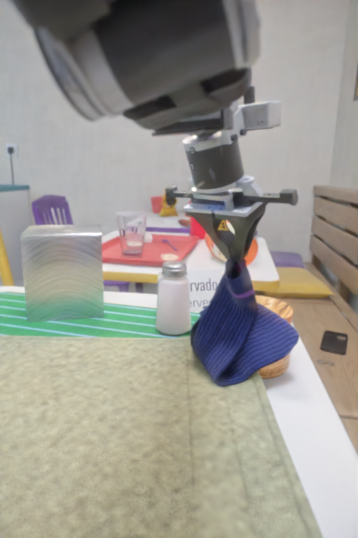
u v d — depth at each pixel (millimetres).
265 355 430
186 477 305
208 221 432
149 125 232
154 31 134
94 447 336
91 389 425
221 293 468
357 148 1742
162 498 285
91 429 360
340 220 1675
